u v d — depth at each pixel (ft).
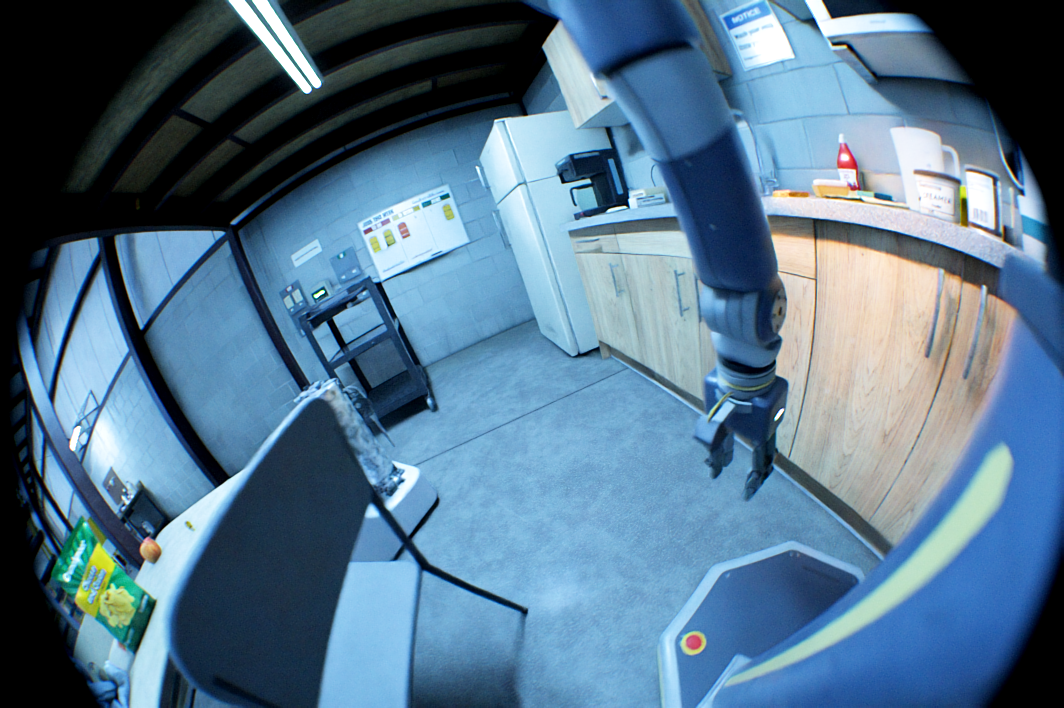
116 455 4.731
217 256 5.506
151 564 0.915
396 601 1.547
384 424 7.398
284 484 0.804
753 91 1.840
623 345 5.345
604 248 4.309
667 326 3.803
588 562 2.973
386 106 5.436
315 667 0.594
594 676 1.951
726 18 1.128
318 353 5.372
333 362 5.611
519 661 2.226
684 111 0.351
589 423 4.934
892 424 1.258
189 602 0.275
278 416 8.833
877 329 1.200
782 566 1.523
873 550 1.647
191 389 6.701
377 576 1.726
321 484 1.021
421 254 8.453
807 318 1.782
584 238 4.720
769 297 0.611
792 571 1.456
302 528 0.837
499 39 3.904
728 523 2.755
